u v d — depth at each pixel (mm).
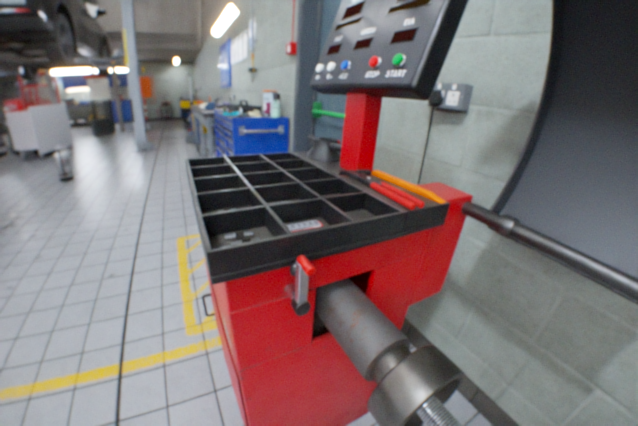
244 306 405
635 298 318
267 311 433
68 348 1030
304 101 1982
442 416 316
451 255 675
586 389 582
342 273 484
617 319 521
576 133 487
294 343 505
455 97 820
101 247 1813
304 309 392
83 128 8305
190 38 7177
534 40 606
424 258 611
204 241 339
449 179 949
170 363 1058
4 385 796
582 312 597
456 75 844
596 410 553
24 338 1019
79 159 4208
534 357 724
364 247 484
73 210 2341
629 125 397
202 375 1027
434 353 356
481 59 754
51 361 951
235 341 427
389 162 1220
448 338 1041
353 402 791
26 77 4054
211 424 850
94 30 3937
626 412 485
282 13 1991
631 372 484
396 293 613
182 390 954
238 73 3501
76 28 3080
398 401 313
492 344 860
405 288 624
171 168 3836
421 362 338
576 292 610
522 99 673
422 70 432
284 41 2033
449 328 1032
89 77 6549
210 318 1322
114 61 3941
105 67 4364
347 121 668
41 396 807
